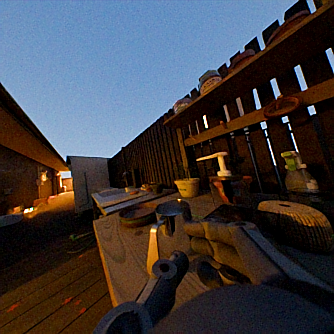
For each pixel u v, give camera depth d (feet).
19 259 3.220
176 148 2.618
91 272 2.492
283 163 1.256
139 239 0.633
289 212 0.463
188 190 1.470
